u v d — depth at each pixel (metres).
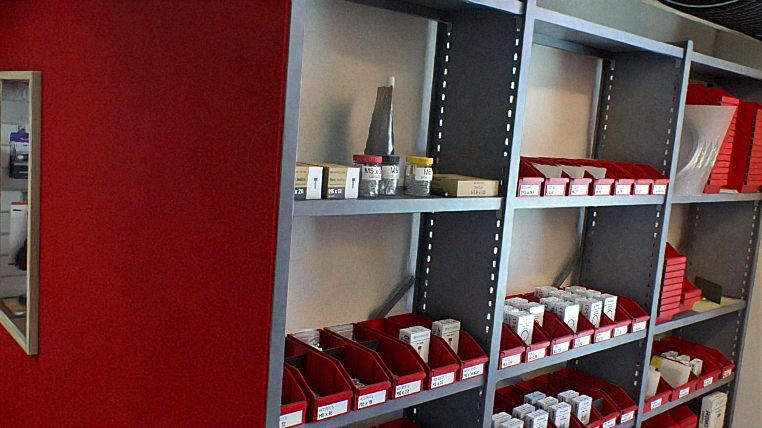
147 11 1.208
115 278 1.363
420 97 2.048
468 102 1.945
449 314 2.023
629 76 2.540
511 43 1.824
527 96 2.384
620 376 2.599
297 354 1.725
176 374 1.153
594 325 2.251
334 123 1.853
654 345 3.211
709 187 2.692
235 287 0.990
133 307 1.294
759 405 3.145
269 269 0.918
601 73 2.608
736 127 2.883
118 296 1.353
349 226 1.943
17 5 1.892
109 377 1.404
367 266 2.011
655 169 2.443
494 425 2.120
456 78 1.978
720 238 3.186
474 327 1.949
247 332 0.967
